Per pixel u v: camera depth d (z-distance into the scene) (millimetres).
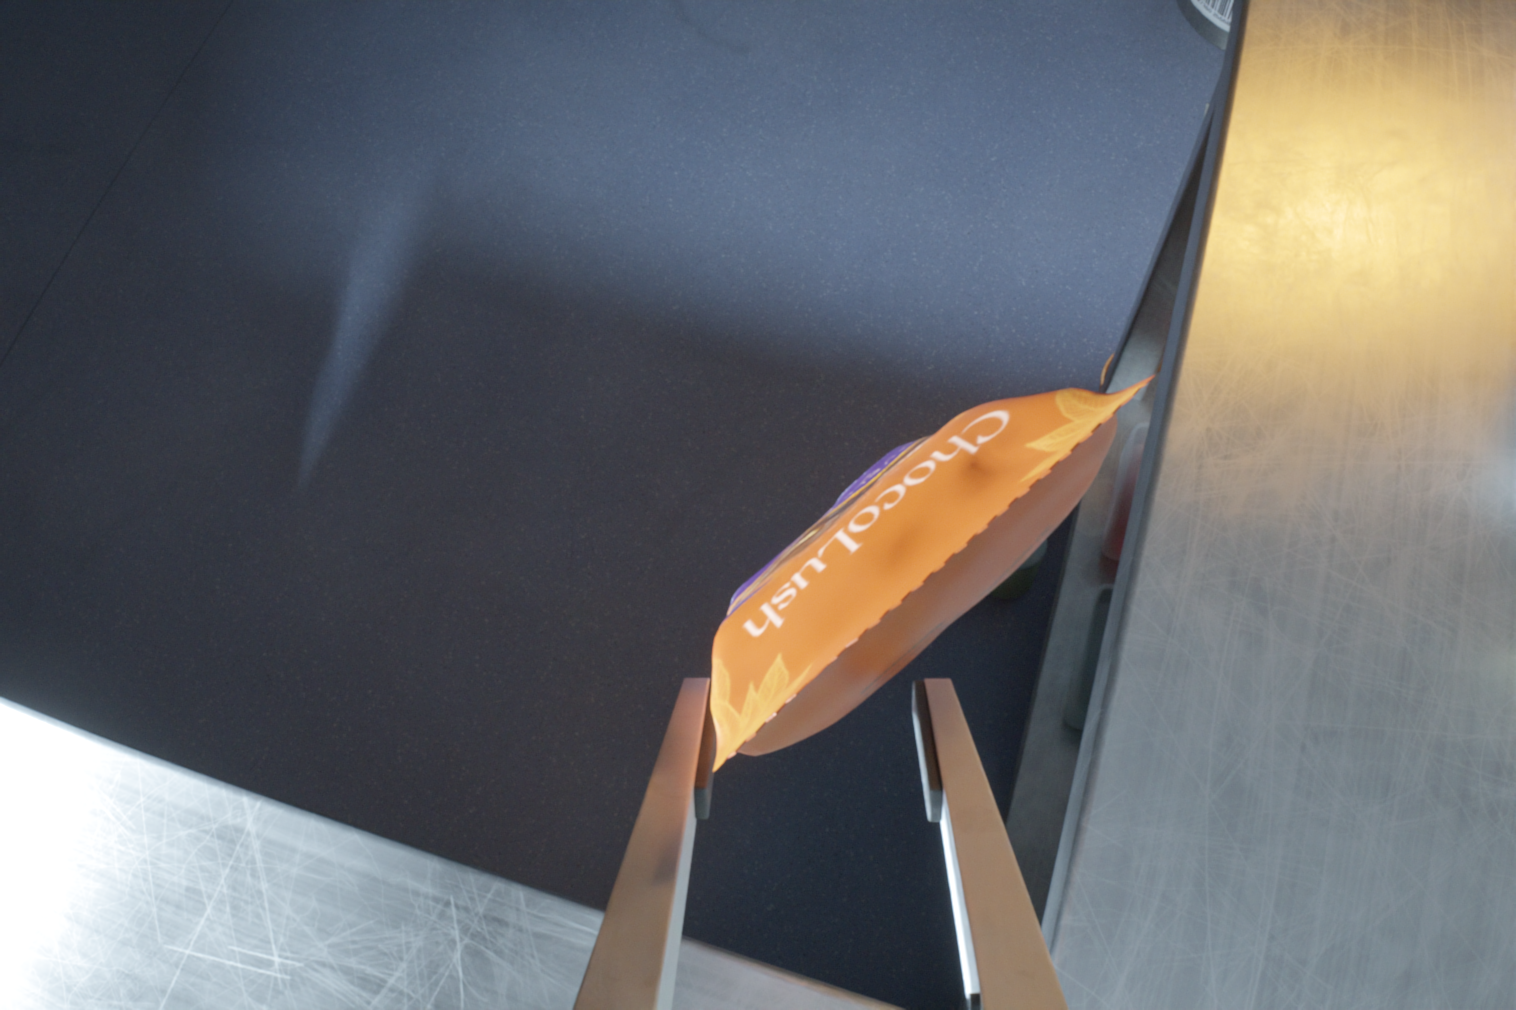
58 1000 406
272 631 1446
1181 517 467
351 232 1686
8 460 1569
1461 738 425
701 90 1752
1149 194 1627
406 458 1532
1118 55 1730
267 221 1703
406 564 1471
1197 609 452
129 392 1600
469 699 1396
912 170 1669
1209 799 423
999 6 1783
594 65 1785
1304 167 532
